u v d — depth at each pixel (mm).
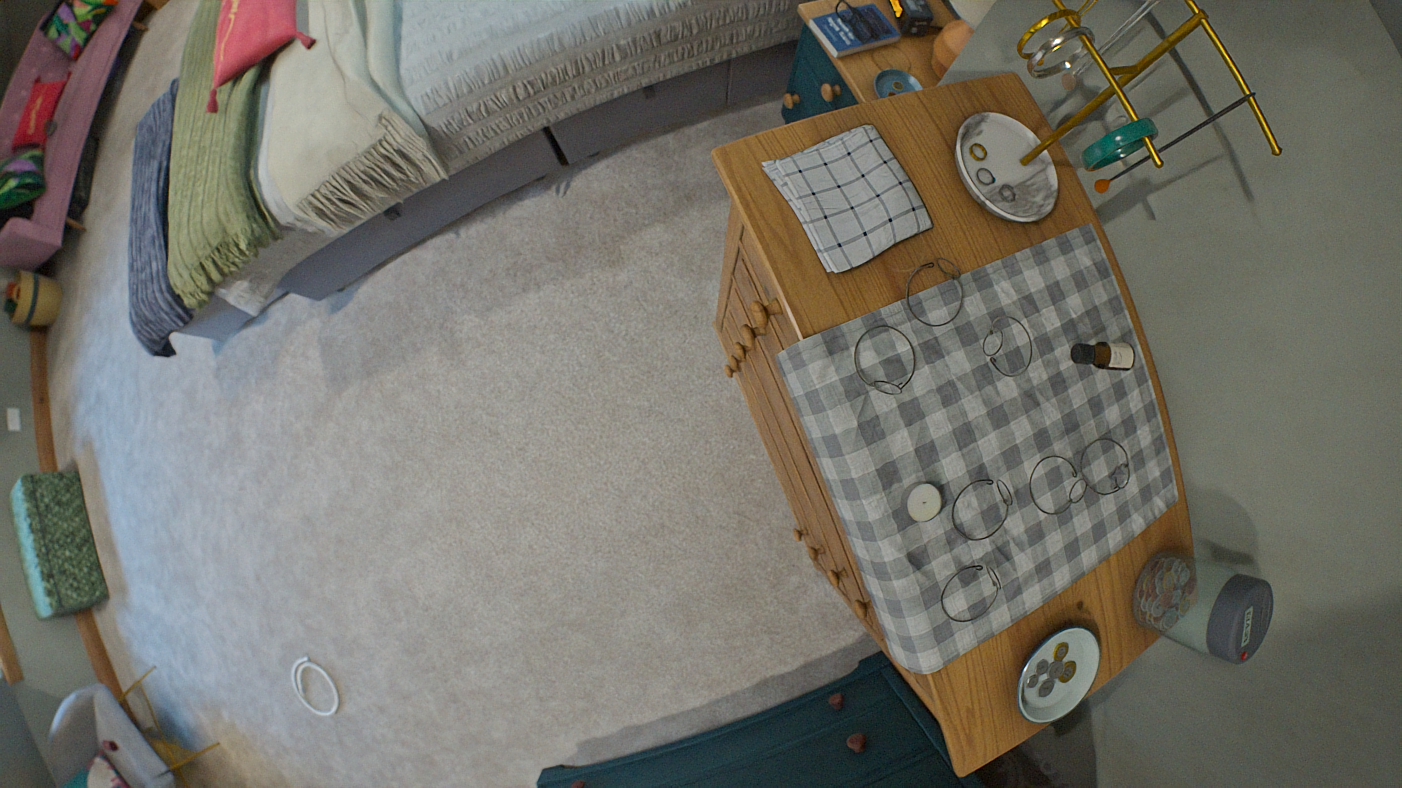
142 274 909
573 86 965
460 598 1376
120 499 1371
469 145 987
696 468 1394
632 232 1418
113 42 1205
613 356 1404
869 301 454
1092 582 445
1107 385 452
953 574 444
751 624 1378
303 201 838
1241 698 371
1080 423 450
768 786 983
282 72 784
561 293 1410
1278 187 230
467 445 1393
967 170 450
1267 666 329
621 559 1384
